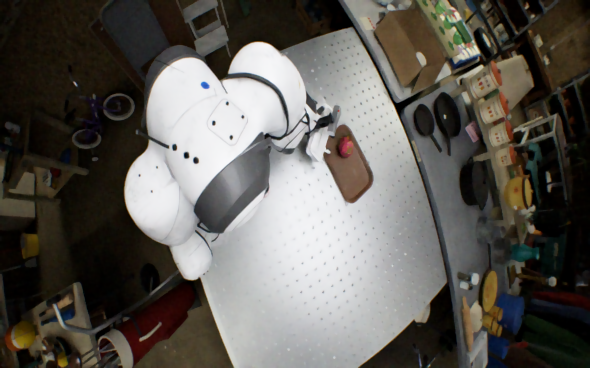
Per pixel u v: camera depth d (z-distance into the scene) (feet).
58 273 4.332
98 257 4.557
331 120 1.750
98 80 4.137
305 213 2.508
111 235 4.691
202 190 0.511
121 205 4.845
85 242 4.610
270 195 2.541
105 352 1.733
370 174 2.540
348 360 2.184
